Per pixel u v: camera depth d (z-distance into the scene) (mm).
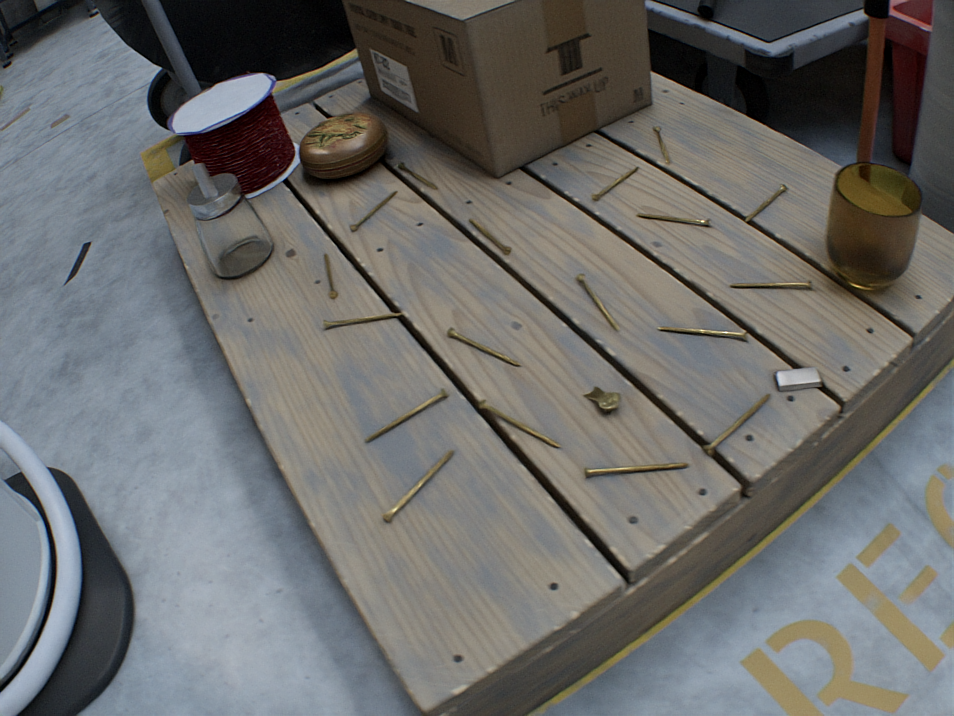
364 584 450
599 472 474
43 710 506
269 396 580
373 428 539
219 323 658
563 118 733
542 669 439
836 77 1027
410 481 501
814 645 476
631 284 596
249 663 546
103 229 1092
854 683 446
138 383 808
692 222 638
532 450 501
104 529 665
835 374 495
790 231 608
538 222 674
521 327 584
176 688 535
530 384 542
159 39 901
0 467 754
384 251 684
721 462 476
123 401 791
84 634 554
